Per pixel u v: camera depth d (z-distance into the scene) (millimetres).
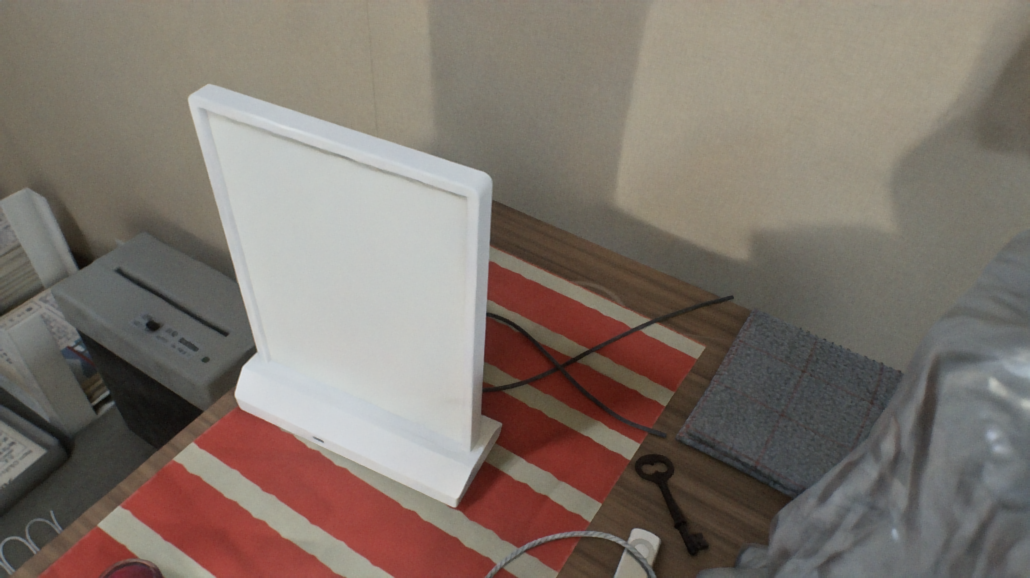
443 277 375
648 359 566
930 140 520
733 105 583
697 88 591
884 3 486
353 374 474
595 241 747
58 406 1261
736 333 592
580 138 682
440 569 438
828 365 559
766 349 565
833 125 550
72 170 1329
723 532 466
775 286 662
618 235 726
